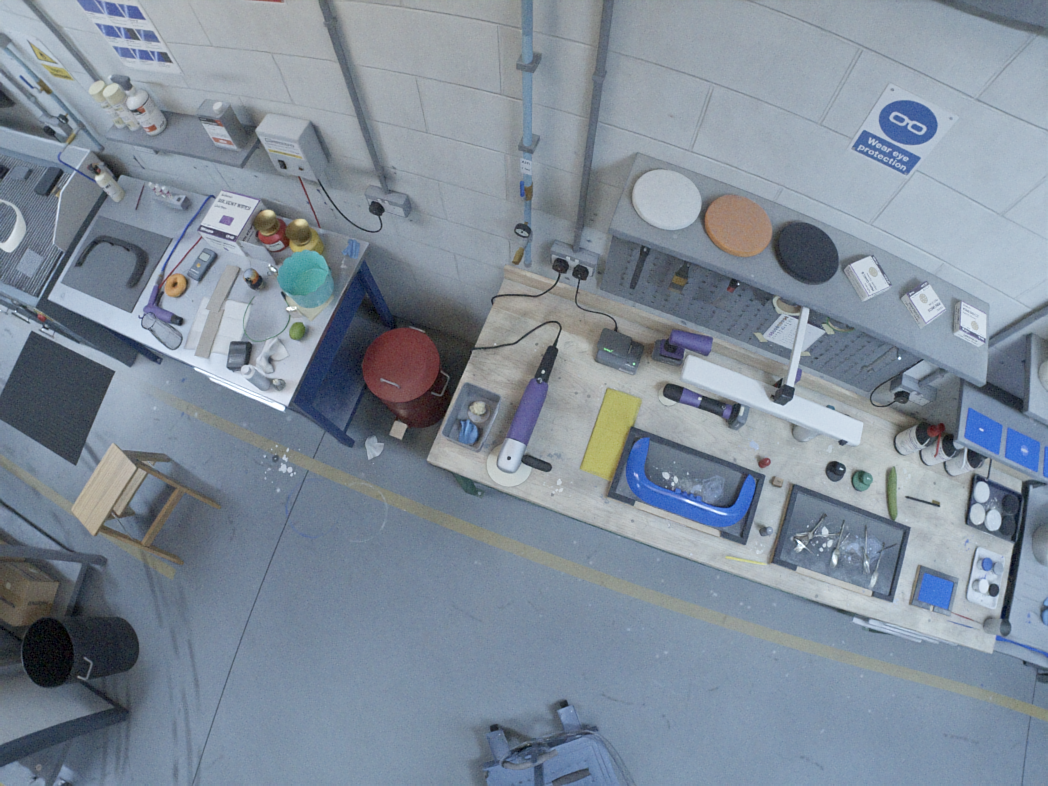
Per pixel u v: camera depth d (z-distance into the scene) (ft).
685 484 6.469
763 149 3.900
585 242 6.014
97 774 8.028
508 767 6.806
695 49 3.318
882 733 8.270
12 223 7.688
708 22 3.077
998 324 4.312
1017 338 4.331
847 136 3.427
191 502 9.398
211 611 8.907
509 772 7.756
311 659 8.738
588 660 8.763
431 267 7.916
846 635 8.771
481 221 6.354
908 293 4.049
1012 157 2.870
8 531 8.538
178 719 8.372
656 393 6.816
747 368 6.897
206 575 9.068
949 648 8.618
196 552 9.169
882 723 8.319
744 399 4.411
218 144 5.759
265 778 8.157
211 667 8.649
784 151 3.826
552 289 7.020
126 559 9.102
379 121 5.211
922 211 3.683
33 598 7.740
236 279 7.246
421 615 8.952
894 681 8.512
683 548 6.347
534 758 6.668
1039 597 6.076
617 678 8.682
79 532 9.208
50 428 9.713
